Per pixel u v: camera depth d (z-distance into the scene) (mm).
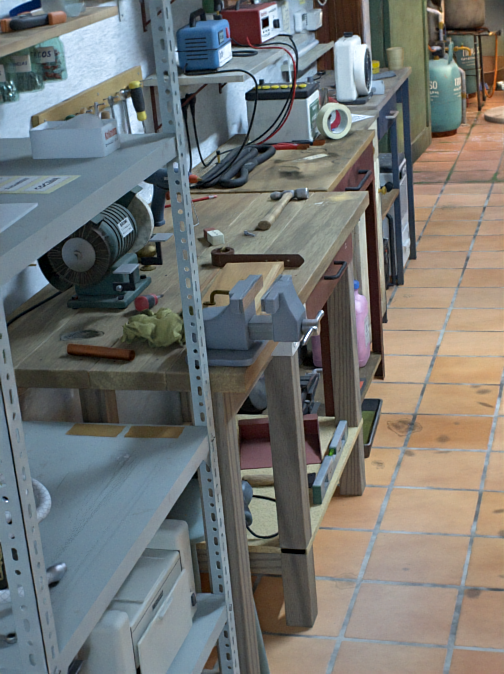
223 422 2334
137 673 2139
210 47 3489
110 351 2378
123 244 2670
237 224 3219
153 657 2081
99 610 1757
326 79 5366
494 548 3337
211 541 2345
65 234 1636
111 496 2034
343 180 3741
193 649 2220
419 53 7602
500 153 7614
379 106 4739
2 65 2412
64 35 3005
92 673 1994
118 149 1985
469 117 8717
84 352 2404
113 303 2653
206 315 2356
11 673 1611
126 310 2652
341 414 3595
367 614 3097
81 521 1963
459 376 4446
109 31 3277
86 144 1939
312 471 3360
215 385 2286
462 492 3642
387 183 5250
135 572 2158
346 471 3656
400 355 4683
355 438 3550
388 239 5435
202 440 2205
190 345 2212
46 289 2838
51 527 1953
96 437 2255
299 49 5301
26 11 2617
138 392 3510
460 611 3075
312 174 3666
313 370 4205
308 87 4072
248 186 3594
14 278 2765
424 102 7788
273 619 3111
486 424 4058
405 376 4488
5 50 2294
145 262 2789
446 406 4215
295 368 2858
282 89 4078
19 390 2591
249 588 2505
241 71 3456
